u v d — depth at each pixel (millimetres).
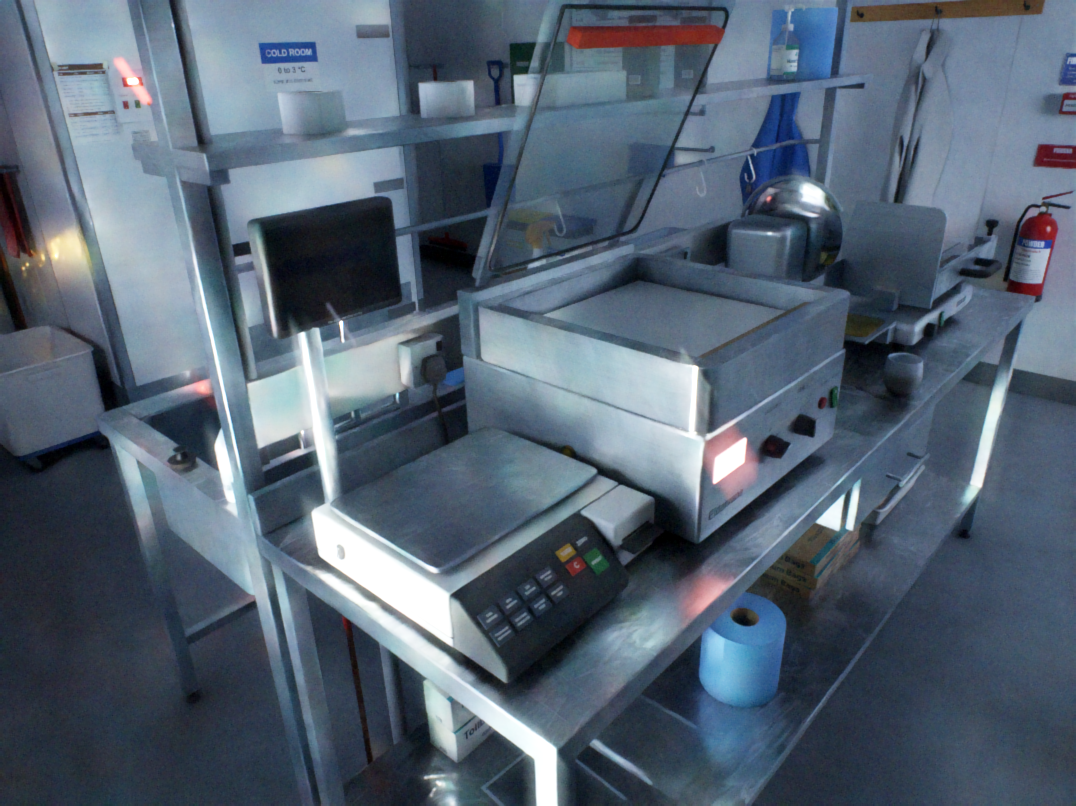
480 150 5911
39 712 2180
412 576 1074
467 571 1070
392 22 4017
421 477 1275
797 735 1765
